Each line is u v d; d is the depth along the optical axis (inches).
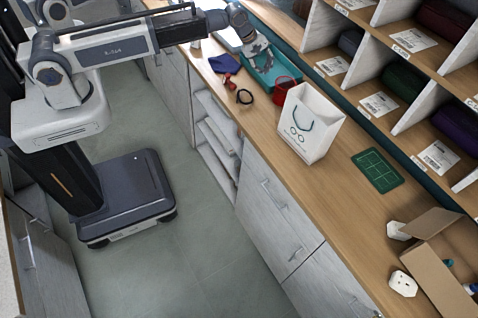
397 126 28.29
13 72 33.22
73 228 67.34
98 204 58.44
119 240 66.71
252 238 64.47
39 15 34.76
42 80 28.04
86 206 56.13
